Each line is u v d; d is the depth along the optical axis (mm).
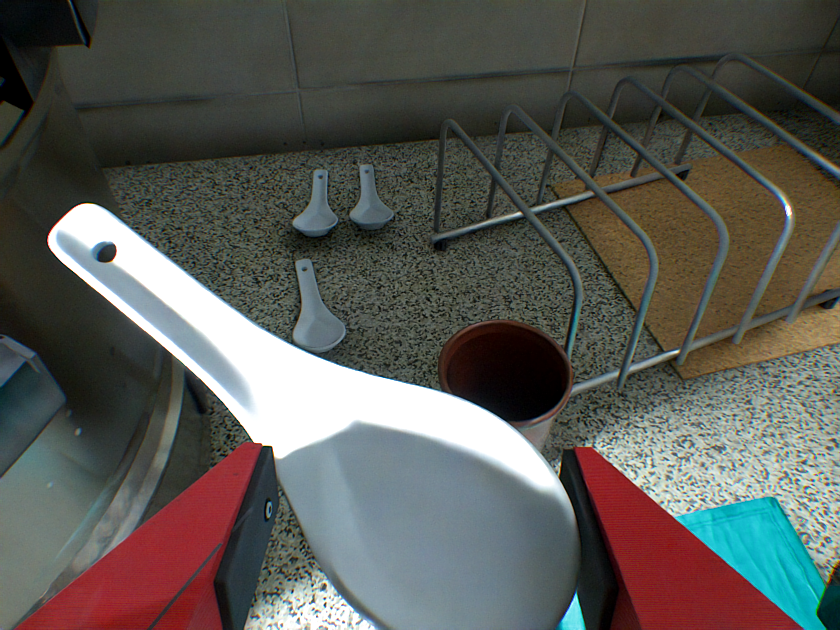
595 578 97
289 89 655
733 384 494
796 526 417
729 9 664
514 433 116
